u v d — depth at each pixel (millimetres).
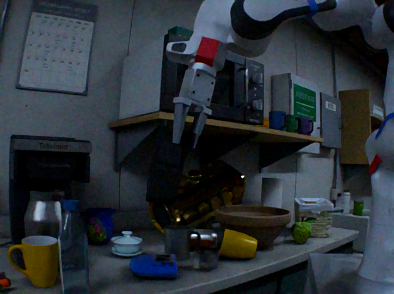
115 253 890
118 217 1221
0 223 924
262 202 1602
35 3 970
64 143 734
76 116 1124
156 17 1323
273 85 1813
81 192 1145
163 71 944
